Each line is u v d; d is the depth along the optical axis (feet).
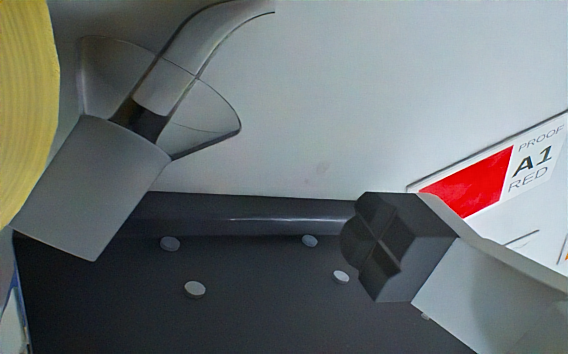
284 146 0.584
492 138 0.780
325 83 0.540
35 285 0.405
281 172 0.616
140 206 0.507
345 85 0.556
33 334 0.364
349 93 0.568
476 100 0.687
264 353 0.435
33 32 0.225
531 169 0.905
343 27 0.497
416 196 0.309
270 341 0.451
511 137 0.798
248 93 0.504
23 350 0.388
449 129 0.709
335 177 0.672
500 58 0.643
